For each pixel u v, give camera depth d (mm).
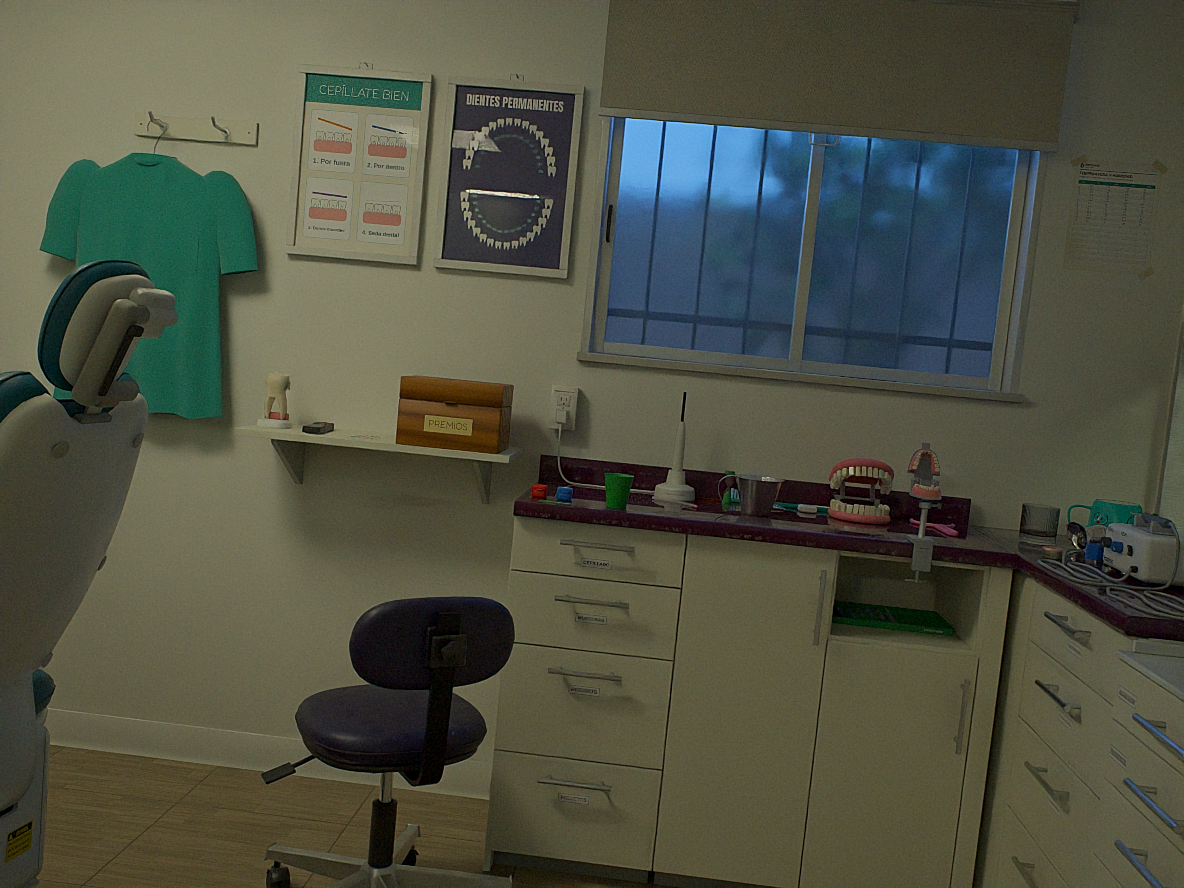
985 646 2469
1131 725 1726
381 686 2054
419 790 3049
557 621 2544
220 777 3012
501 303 2940
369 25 2912
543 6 2872
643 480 2910
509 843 2594
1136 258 2800
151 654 3094
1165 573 2134
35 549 1591
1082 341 2827
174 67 2963
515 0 2877
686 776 2547
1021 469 2863
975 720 2484
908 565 2883
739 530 2469
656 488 2824
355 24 2915
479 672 2144
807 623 2498
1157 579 2137
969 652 2491
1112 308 2815
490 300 2942
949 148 2897
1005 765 2449
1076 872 2003
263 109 2952
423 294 2955
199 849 2594
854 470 2723
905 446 2883
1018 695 2411
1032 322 2833
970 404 2861
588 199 2901
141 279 1600
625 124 2937
